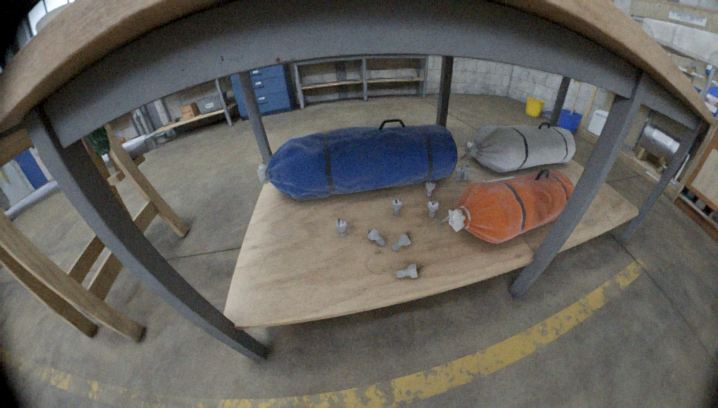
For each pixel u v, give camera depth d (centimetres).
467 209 61.4
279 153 72.8
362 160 75.4
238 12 11.4
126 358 44.1
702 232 83.1
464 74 342.8
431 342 60.9
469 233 68.7
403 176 80.7
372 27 14.9
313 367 55.0
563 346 54.3
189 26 10.6
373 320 66.9
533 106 261.8
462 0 14.3
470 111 266.2
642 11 99.9
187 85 13.4
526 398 44.9
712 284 51.1
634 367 41.5
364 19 14.3
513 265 58.2
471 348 58.5
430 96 337.7
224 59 13.3
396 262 60.6
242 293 52.0
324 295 52.8
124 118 222.1
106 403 29.1
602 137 32.7
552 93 281.0
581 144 198.7
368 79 305.4
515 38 17.1
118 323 43.8
